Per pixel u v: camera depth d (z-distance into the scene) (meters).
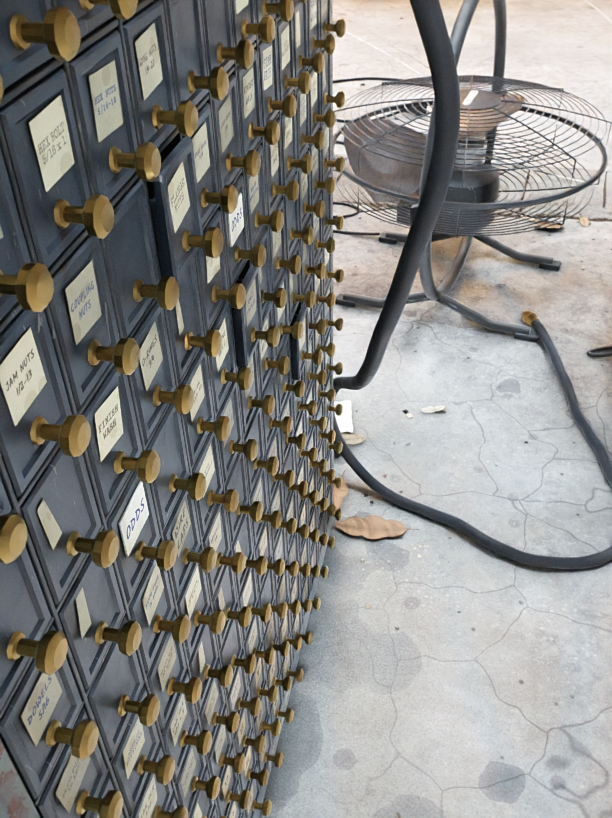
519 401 1.269
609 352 1.364
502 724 0.853
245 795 0.632
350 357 1.371
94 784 0.362
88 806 0.347
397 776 0.812
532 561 1.002
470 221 1.306
